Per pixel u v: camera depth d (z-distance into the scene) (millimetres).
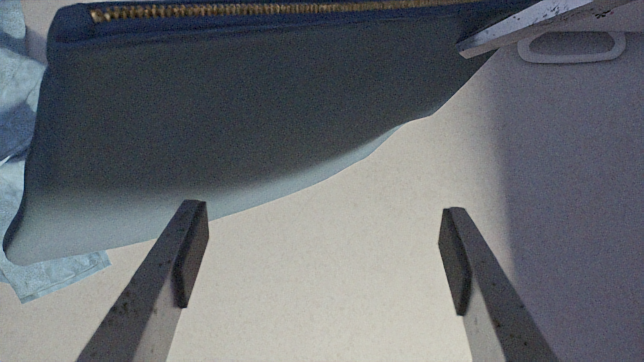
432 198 647
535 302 621
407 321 627
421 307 628
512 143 652
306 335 632
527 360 114
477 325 135
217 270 651
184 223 157
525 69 665
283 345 632
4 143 659
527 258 629
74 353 646
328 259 644
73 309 654
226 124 229
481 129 657
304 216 654
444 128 660
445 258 163
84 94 174
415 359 620
